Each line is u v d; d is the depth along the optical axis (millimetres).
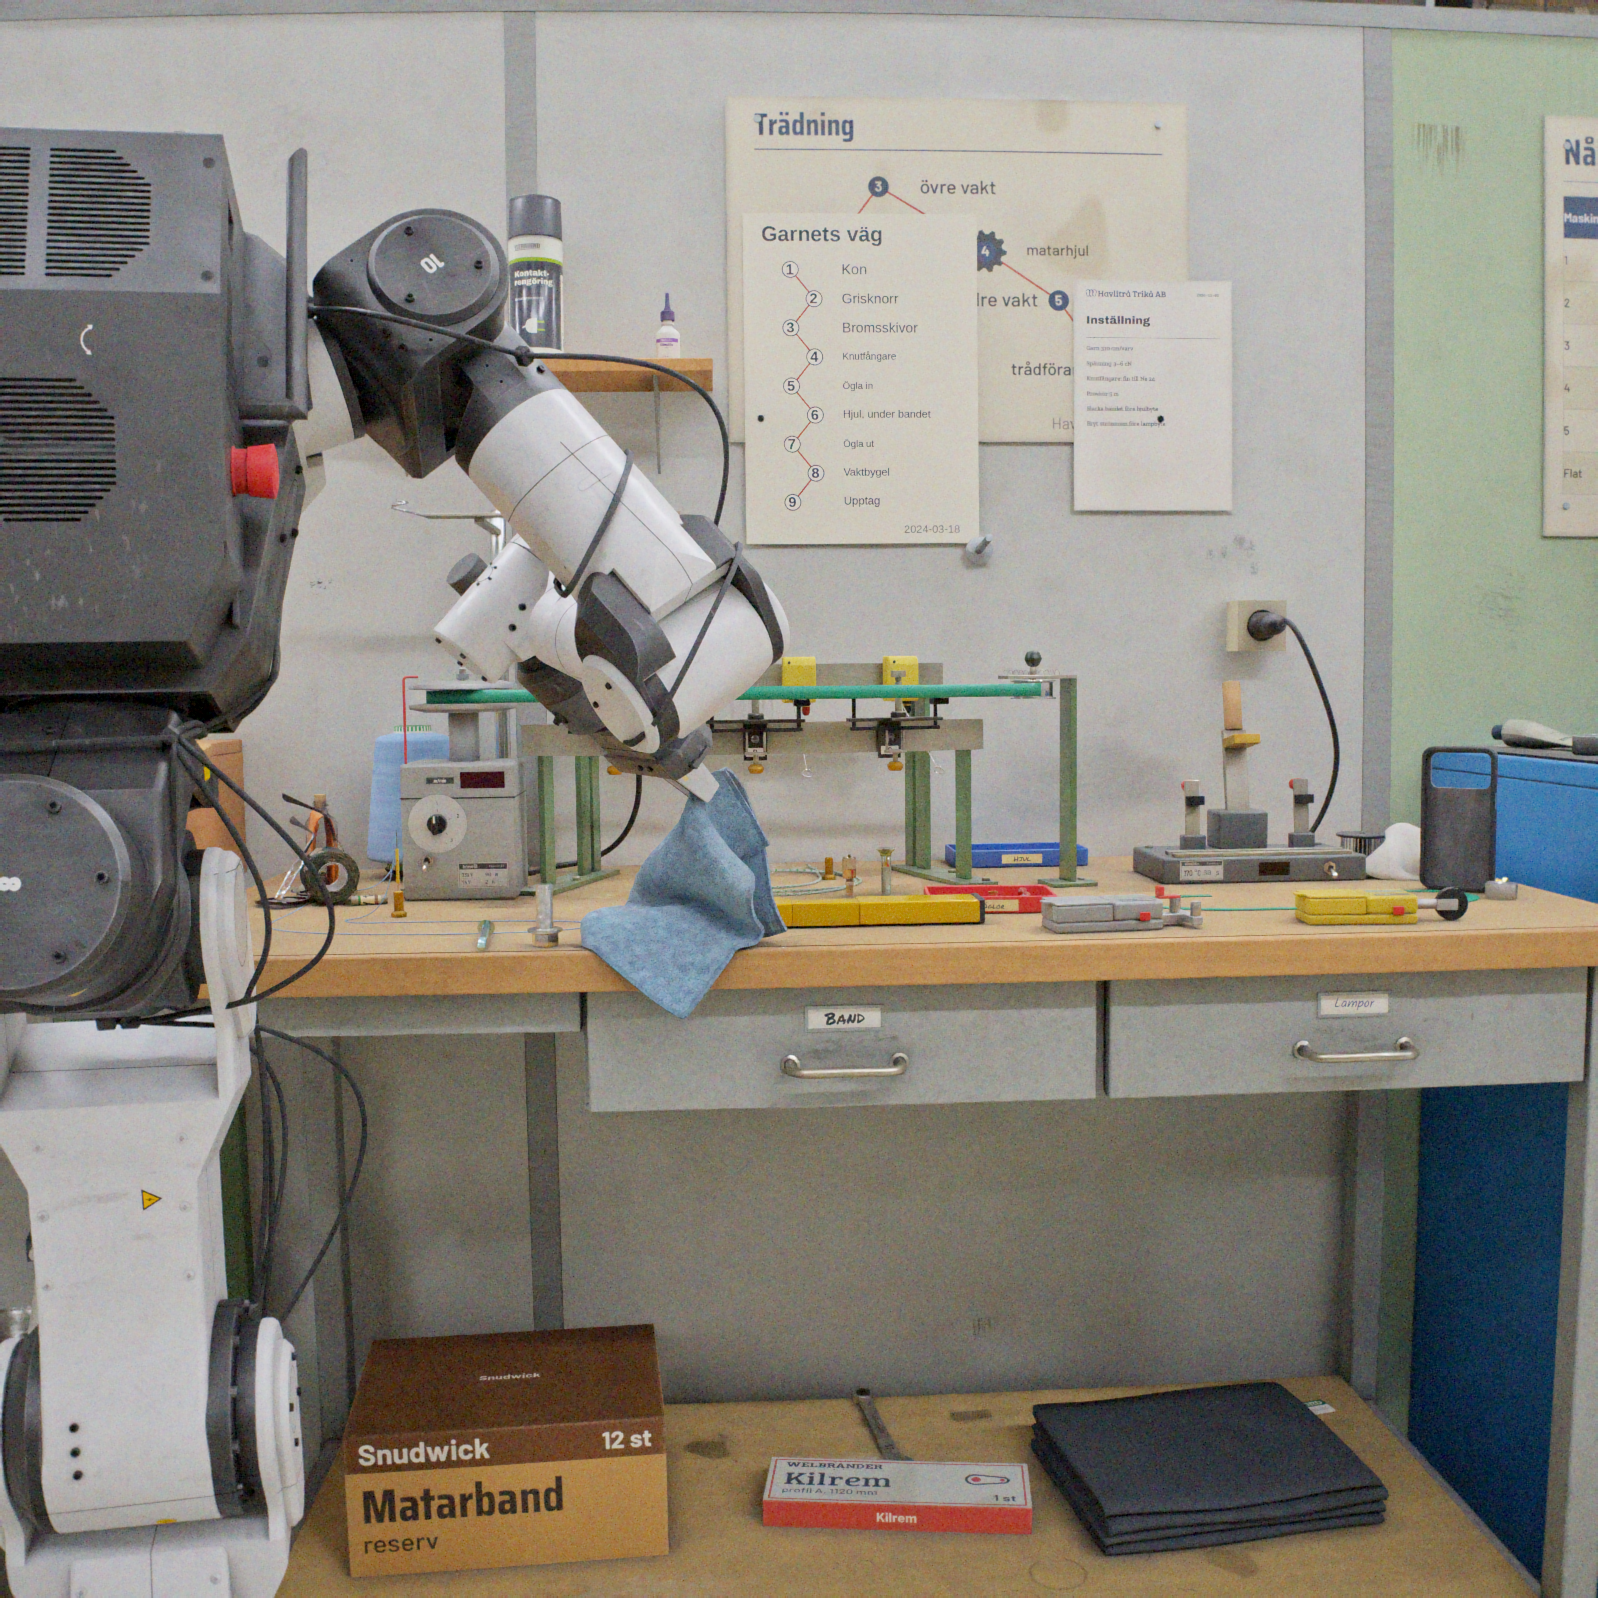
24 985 749
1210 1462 1736
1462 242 2017
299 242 951
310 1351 2048
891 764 1704
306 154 966
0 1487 960
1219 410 2007
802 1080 1420
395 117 1933
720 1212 2063
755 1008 1413
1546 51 2003
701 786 1385
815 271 1967
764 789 2023
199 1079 995
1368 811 2066
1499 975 1449
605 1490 1647
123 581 849
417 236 982
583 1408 1670
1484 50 1999
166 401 845
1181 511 2024
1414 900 1453
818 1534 1701
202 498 855
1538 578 2057
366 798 1996
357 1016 1401
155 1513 980
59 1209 959
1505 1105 1861
